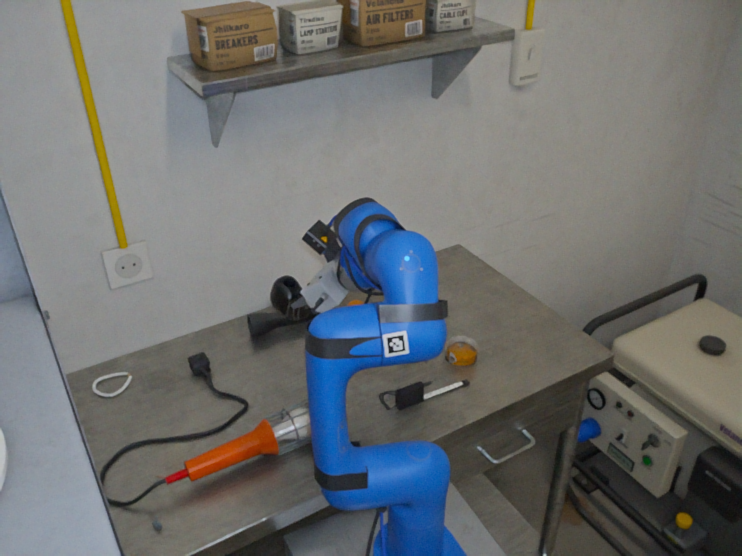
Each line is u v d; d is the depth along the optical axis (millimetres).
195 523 1062
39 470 443
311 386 845
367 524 1145
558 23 1595
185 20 1099
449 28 1291
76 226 1237
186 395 1303
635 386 2085
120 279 1319
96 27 1102
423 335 831
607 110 1824
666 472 1807
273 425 1144
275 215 1444
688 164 2134
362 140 1468
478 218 1764
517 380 1325
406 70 1442
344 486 871
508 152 1708
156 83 1192
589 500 2123
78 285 1292
